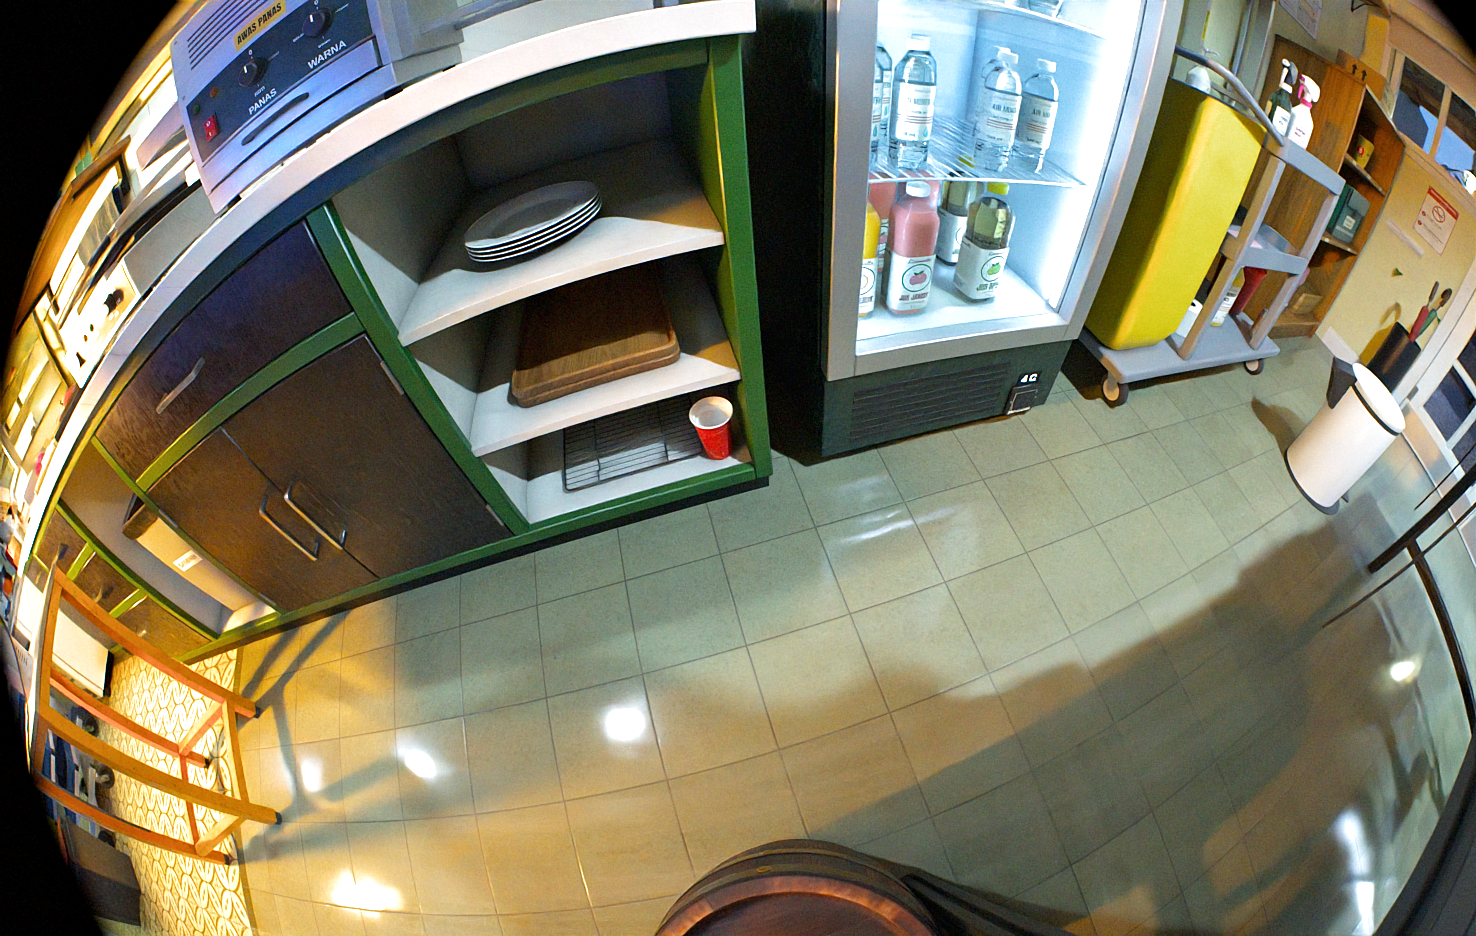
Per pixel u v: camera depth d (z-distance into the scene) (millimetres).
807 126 566
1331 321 1573
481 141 703
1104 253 773
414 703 810
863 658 894
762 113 723
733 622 932
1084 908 619
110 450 224
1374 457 828
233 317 308
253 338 349
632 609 943
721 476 946
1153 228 818
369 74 254
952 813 739
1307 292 1548
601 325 799
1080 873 657
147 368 232
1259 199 694
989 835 713
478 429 709
